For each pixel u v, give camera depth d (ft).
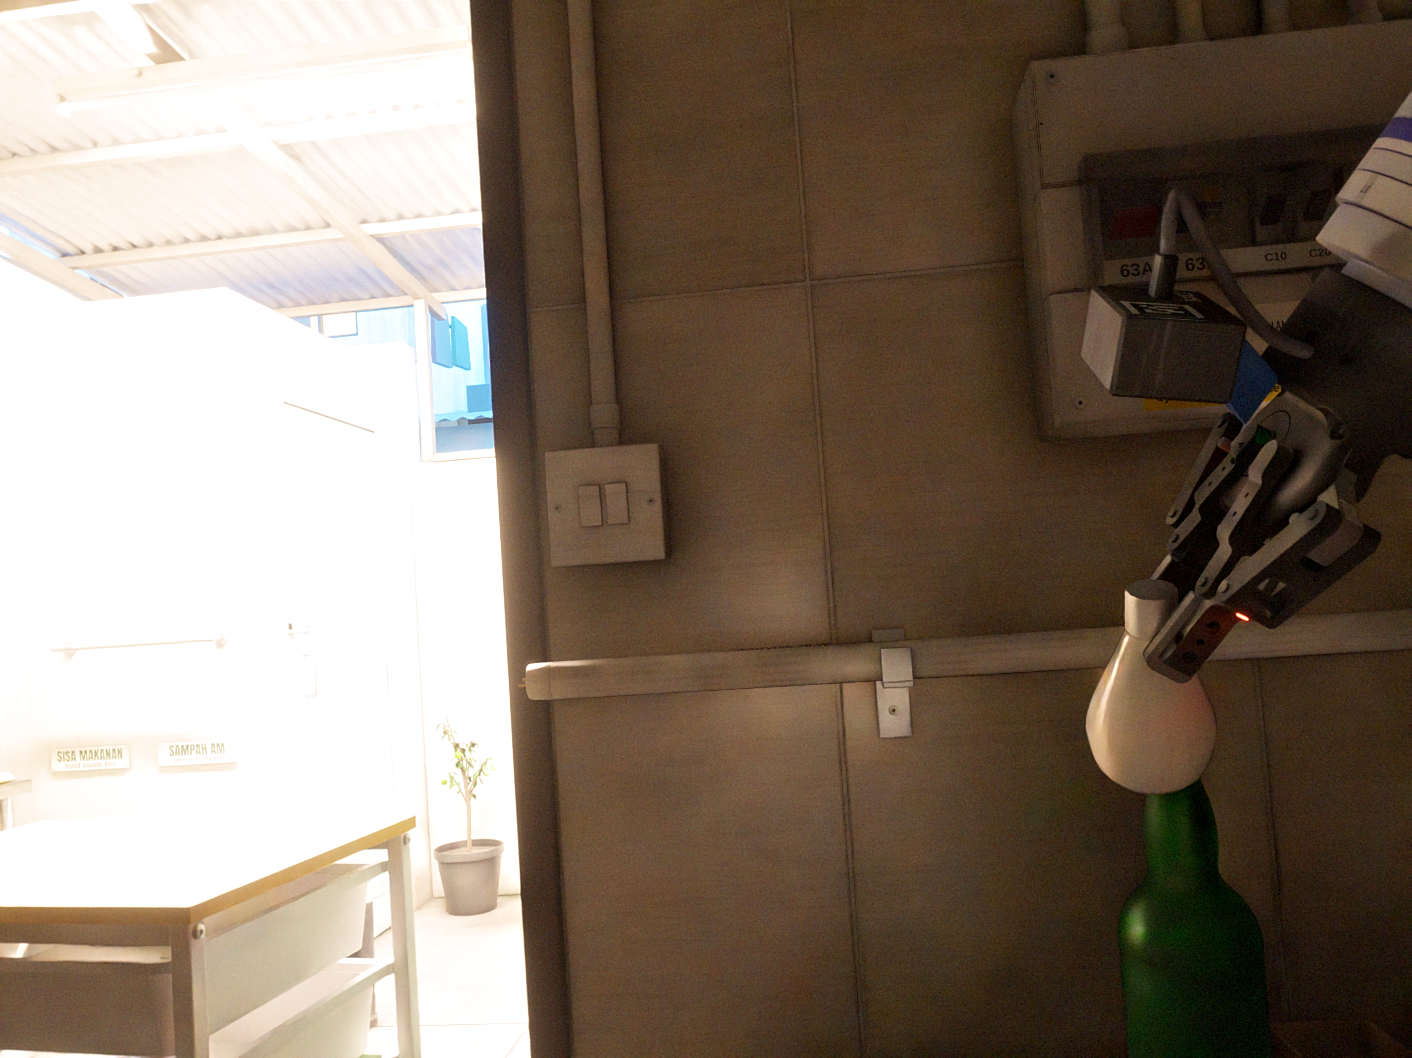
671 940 2.834
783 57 2.901
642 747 2.864
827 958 2.789
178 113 12.226
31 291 15.270
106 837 4.266
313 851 3.753
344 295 17.618
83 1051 3.335
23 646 12.010
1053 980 2.726
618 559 2.768
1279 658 2.700
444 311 17.899
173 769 11.758
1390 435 1.421
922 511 2.810
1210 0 2.785
